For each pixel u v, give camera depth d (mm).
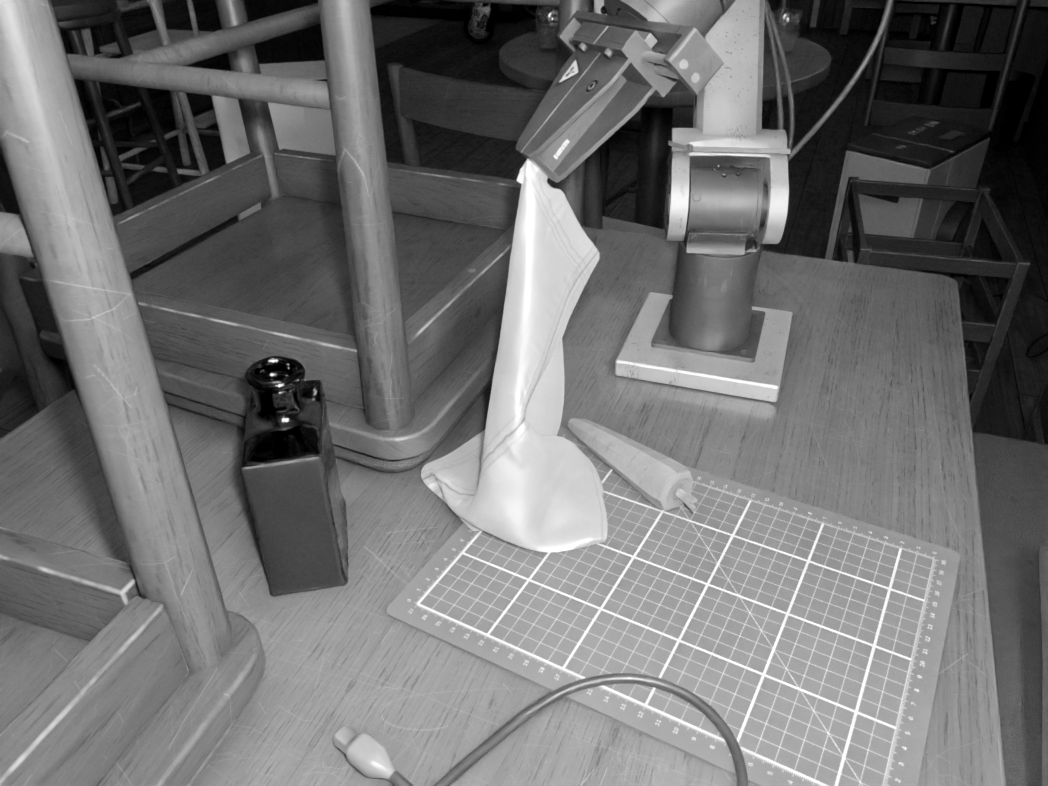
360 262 517
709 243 681
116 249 312
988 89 3303
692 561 543
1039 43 3289
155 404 347
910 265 1617
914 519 577
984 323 1645
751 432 662
